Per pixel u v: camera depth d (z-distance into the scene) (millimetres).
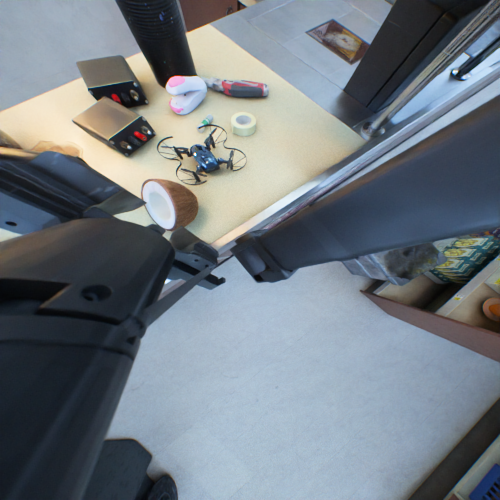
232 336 1034
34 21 673
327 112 326
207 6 723
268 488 913
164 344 1006
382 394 1024
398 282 794
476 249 848
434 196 50
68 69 830
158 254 66
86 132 269
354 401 1009
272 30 355
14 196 59
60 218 63
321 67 345
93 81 261
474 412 1034
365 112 331
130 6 209
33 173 61
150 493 803
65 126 291
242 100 320
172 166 289
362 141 319
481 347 621
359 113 330
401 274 804
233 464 923
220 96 319
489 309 672
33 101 296
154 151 292
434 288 993
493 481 851
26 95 824
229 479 910
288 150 307
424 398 1033
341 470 945
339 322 1083
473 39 181
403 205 56
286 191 293
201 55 333
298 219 89
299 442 957
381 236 66
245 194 288
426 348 1085
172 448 920
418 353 1076
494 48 310
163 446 919
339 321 1084
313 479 931
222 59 335
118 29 813
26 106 294
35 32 695
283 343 1043
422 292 985
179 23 239
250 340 1036
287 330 1057
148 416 939
